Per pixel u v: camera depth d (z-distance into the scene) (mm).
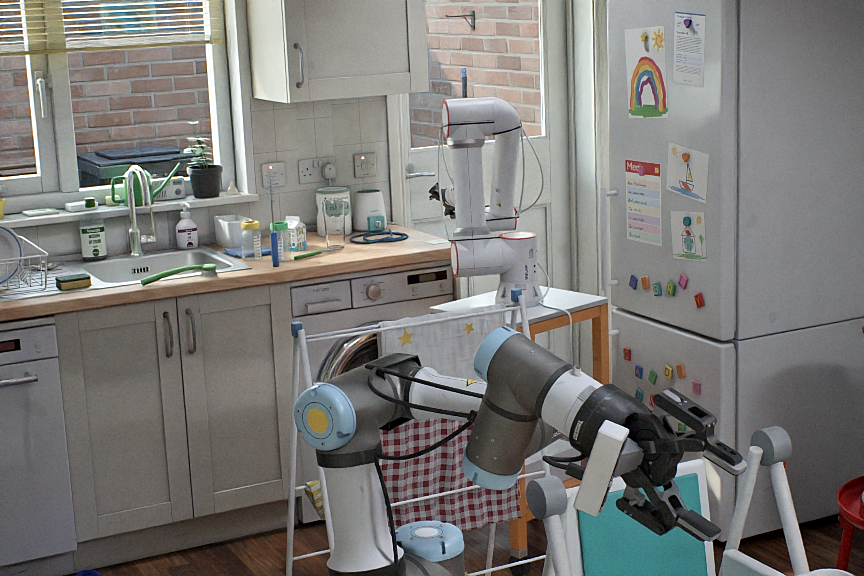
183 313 4532
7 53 4756
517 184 5882
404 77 4978
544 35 5825
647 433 1402
